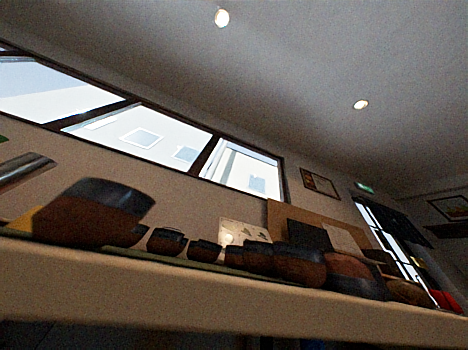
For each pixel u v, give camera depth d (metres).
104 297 0.081
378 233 1.588
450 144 1.509
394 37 0.947
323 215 1.198
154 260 0.137
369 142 1.645
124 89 1.259
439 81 1.097
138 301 0.085
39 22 1.188
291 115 1.520
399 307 0.163
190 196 0.803
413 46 0.967
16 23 1.220
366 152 1.770
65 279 0.079
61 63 1.150
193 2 0.959
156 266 0.102
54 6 1.088
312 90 1.288
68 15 1.120
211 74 1.311
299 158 1.822
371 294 0.198
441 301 0.715
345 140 1.674
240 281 0.115
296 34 1.008
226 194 0.920
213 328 0.090
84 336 0.382
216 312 0.096
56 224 0.108
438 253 1.603
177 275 0.101
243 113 1.591
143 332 0.426
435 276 1.393
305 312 0.118
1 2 1.119
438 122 1.345
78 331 0.384
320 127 1.584
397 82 1.143
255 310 0.105
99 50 1.292
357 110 1.371
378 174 2.065
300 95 1.340
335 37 0.990
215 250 0.419
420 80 1.110
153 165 0.842
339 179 1.894
